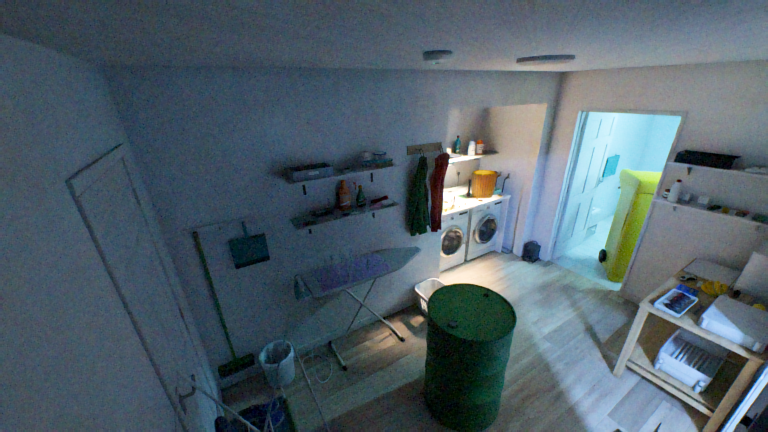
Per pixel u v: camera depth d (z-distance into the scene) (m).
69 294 0.705
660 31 0.932
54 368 0.586
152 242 1.610
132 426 0.838
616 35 0.992
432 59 1.290
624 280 3.393
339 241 2.630
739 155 2.448
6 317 0.503
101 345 0.789
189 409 1.461
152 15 0.600
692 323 2.040
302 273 2.543
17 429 0.465
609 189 5.199
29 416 0.495
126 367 0.900
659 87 2.775
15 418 0.467
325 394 2.440
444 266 4.011
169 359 1.372
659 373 2.295
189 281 2.088
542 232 4.158
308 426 2.208
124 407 0.822
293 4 0.554
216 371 2.428
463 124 4.209
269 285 2.419
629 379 2.494
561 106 3.560
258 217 2.190
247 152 2.007
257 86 1.908
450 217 3.745
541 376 2.543
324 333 2.895
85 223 0.879
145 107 1.659
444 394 2.078
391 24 0.747
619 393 2.383
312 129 2.182
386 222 2.836
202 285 2.143
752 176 2.413
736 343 1.872
